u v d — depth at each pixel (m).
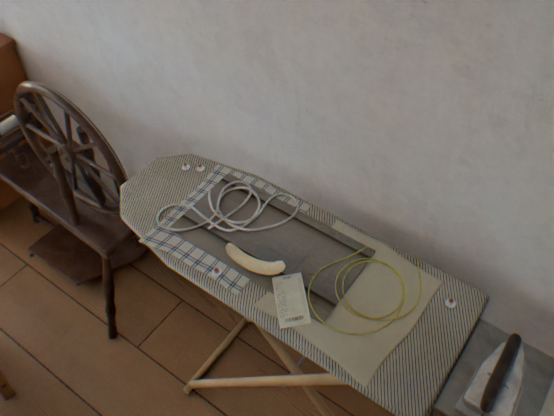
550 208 1.328
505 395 1.257
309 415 2.082
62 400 2.134
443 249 1.616
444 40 1.248
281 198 1.716
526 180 1.324
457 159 1.408
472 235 1.520
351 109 1.525
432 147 1.434
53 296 2.453
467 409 1.273
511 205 1.389
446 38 1.242
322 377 1.518
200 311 2.393
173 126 2.097
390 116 1.459
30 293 2.465
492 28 1.168
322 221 1.652
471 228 1.508
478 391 1.264
